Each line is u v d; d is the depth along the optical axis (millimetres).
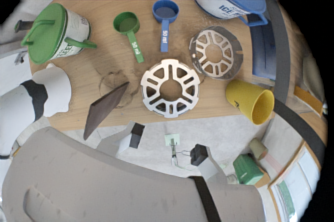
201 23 149
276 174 755
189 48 188
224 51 177
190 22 153
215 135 1341
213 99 250
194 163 93
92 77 244
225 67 198
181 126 1310
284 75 89
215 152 1526
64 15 70
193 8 129
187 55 200
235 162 1579
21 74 387
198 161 91
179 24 160
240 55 149
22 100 112
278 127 854
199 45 182
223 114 269
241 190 51
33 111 150
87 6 125
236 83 189
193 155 100
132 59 217
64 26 88
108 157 52
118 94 206
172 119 295
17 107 99
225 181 65
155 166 1811
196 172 1860
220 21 133
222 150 1493
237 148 1453
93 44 164
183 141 1441
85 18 138
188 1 118
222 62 191
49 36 85
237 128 1240
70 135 1618
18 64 229
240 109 182
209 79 223
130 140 88
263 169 1140
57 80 211
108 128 1431
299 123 63
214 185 53
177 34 175
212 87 233
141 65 224
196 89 202
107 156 52
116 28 157
